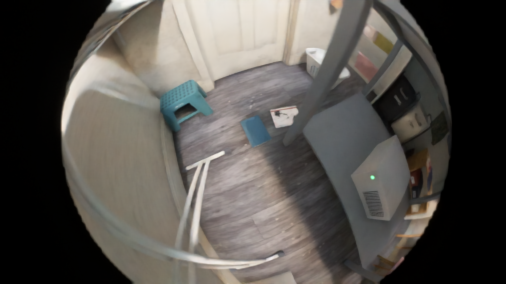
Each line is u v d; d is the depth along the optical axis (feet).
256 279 1.229
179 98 2.186
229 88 3.242
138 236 0.194
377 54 2.337
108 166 0.605
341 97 3.123
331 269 1.125
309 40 2.908
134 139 1.285
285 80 3.351
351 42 0.455
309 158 2.415
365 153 1.636
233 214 1.983
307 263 1.376
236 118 2.834
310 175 2.266
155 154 1.751
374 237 0.871
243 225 1.888
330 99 3.073
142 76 1.716
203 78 2.740
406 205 0.886
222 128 2.734
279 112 2.832
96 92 0.476
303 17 2.034
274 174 2.306
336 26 0.450
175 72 2.204
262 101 3.025
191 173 2.312
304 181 2.223
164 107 2.113
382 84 2.812
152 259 0.405
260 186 2.215
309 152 2.468
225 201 2.091
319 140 1.771
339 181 1.488
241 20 1.996
